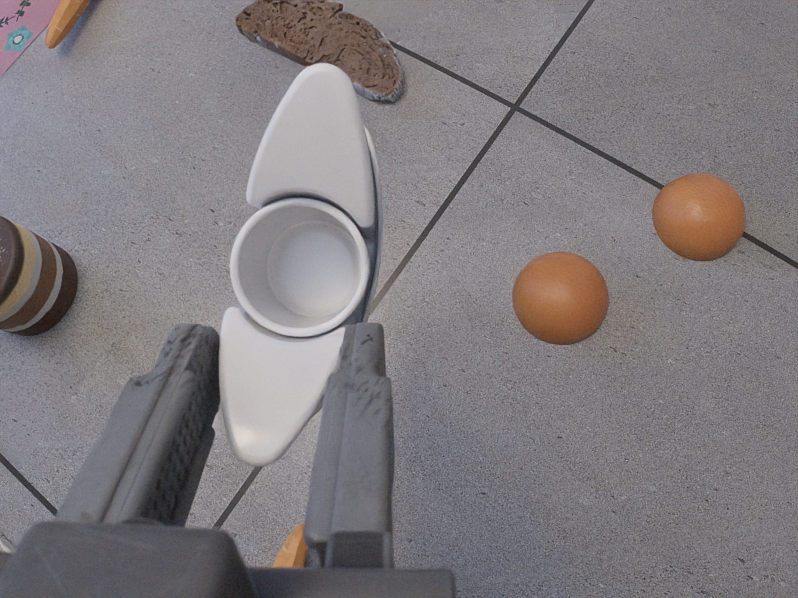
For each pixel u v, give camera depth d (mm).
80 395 435
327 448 124
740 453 384
